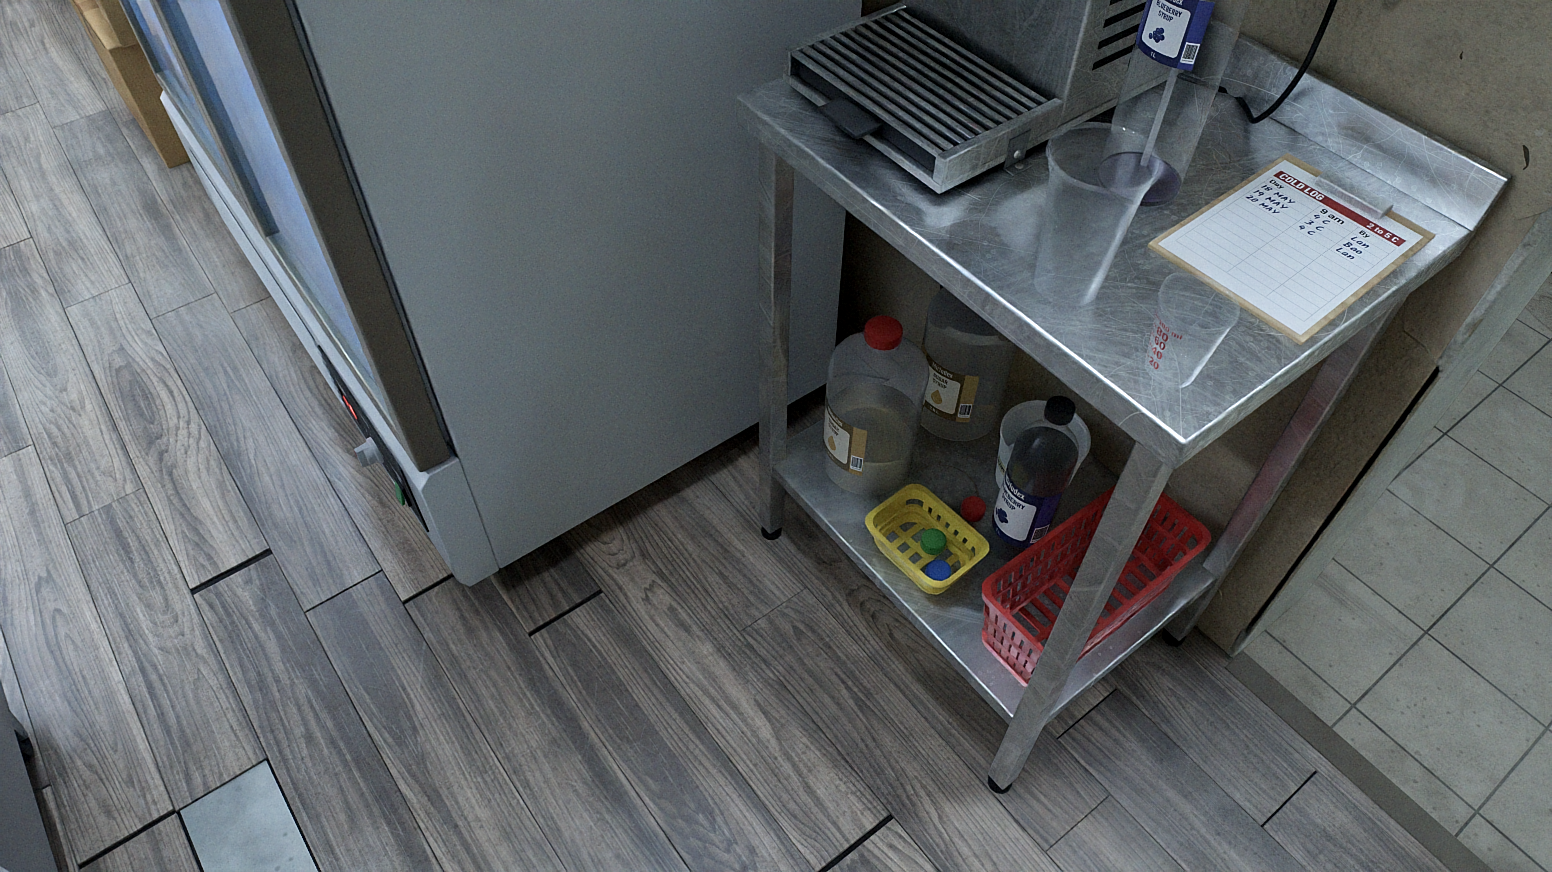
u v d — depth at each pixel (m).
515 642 1.562
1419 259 0.928
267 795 1.413
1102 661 1.332
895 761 1.451
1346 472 1.226
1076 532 1.357
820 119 1.054
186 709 1.486
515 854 1.364
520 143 1.095
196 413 1.843
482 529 1.467
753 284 1.497
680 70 1.166
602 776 1.433
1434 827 1.393
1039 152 1.022
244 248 1.864
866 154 1.016
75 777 1.419
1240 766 1.450
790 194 1.165
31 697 1.493
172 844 1.364
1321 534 1.301
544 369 1.338
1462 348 1.040
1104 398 0.838
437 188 1.066
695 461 1.786
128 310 2.009
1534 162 0.902
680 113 1.206
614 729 1.477
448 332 1.198
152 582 1.620
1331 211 0.963
